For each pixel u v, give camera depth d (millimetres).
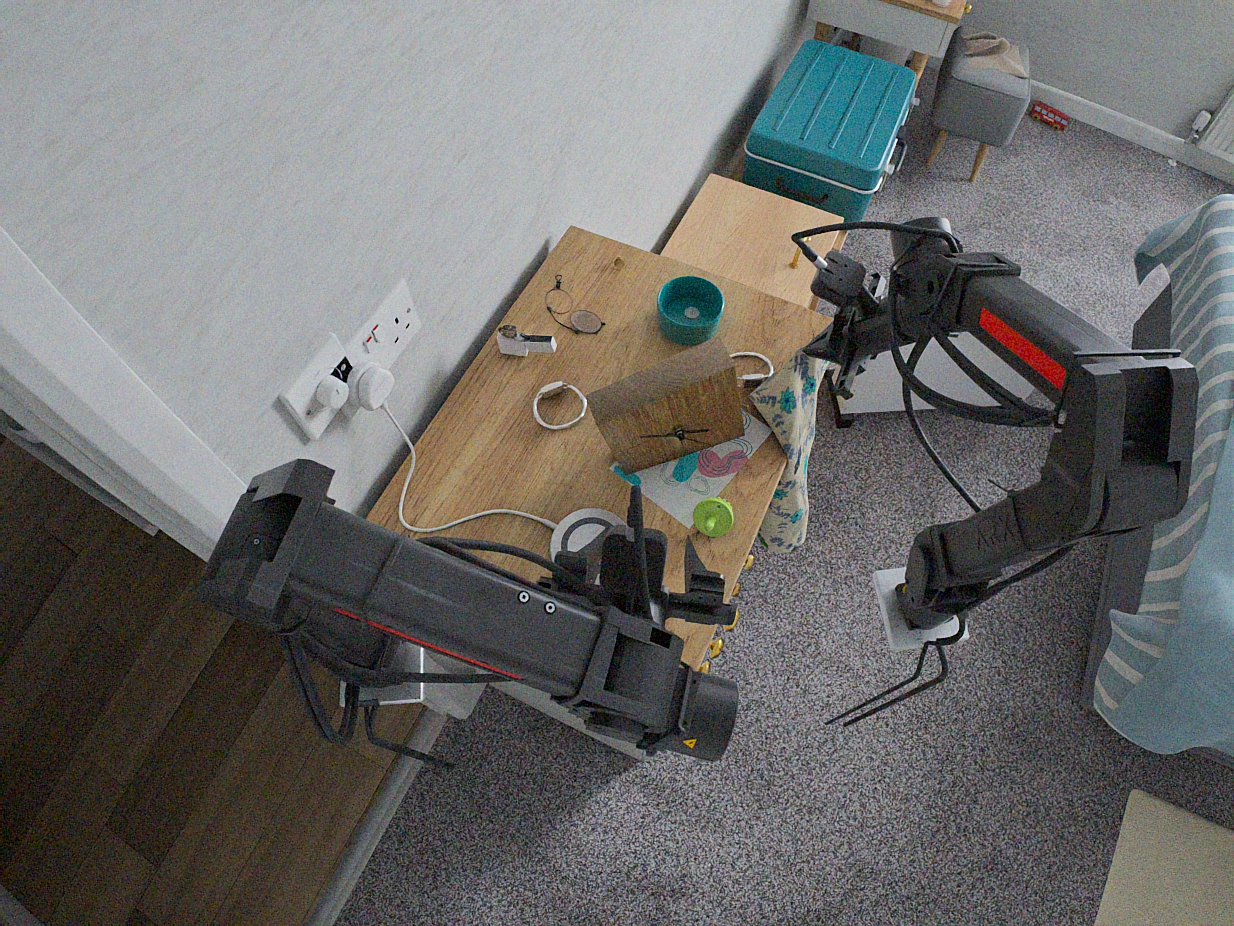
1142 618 1318
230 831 1566
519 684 1406
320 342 694
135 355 493
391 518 869
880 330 741
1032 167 2644
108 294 451
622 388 778
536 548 851
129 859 1521
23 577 1859
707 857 1556
